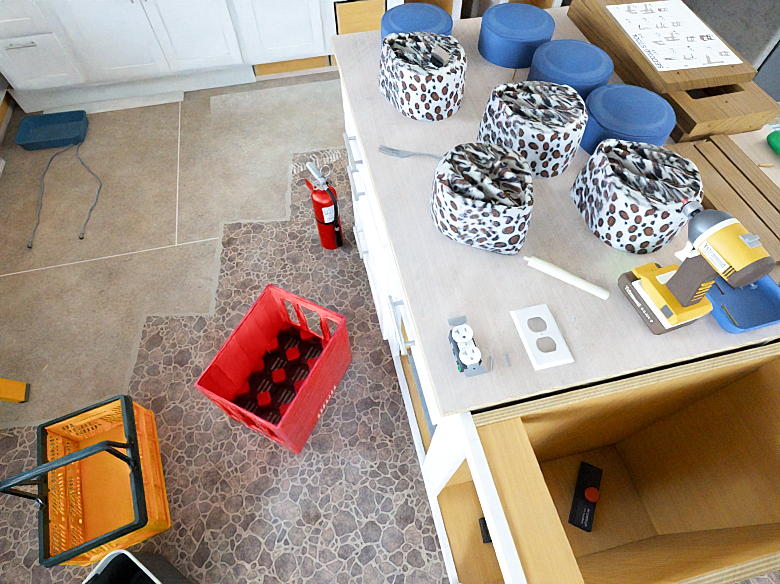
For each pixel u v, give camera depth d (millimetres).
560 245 861
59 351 1732
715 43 1077
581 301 794
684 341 752
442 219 838
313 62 2638
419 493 1461
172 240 2021
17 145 2361
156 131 2419
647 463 1232
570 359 730
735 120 984
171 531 1403
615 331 763
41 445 1346
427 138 1025
